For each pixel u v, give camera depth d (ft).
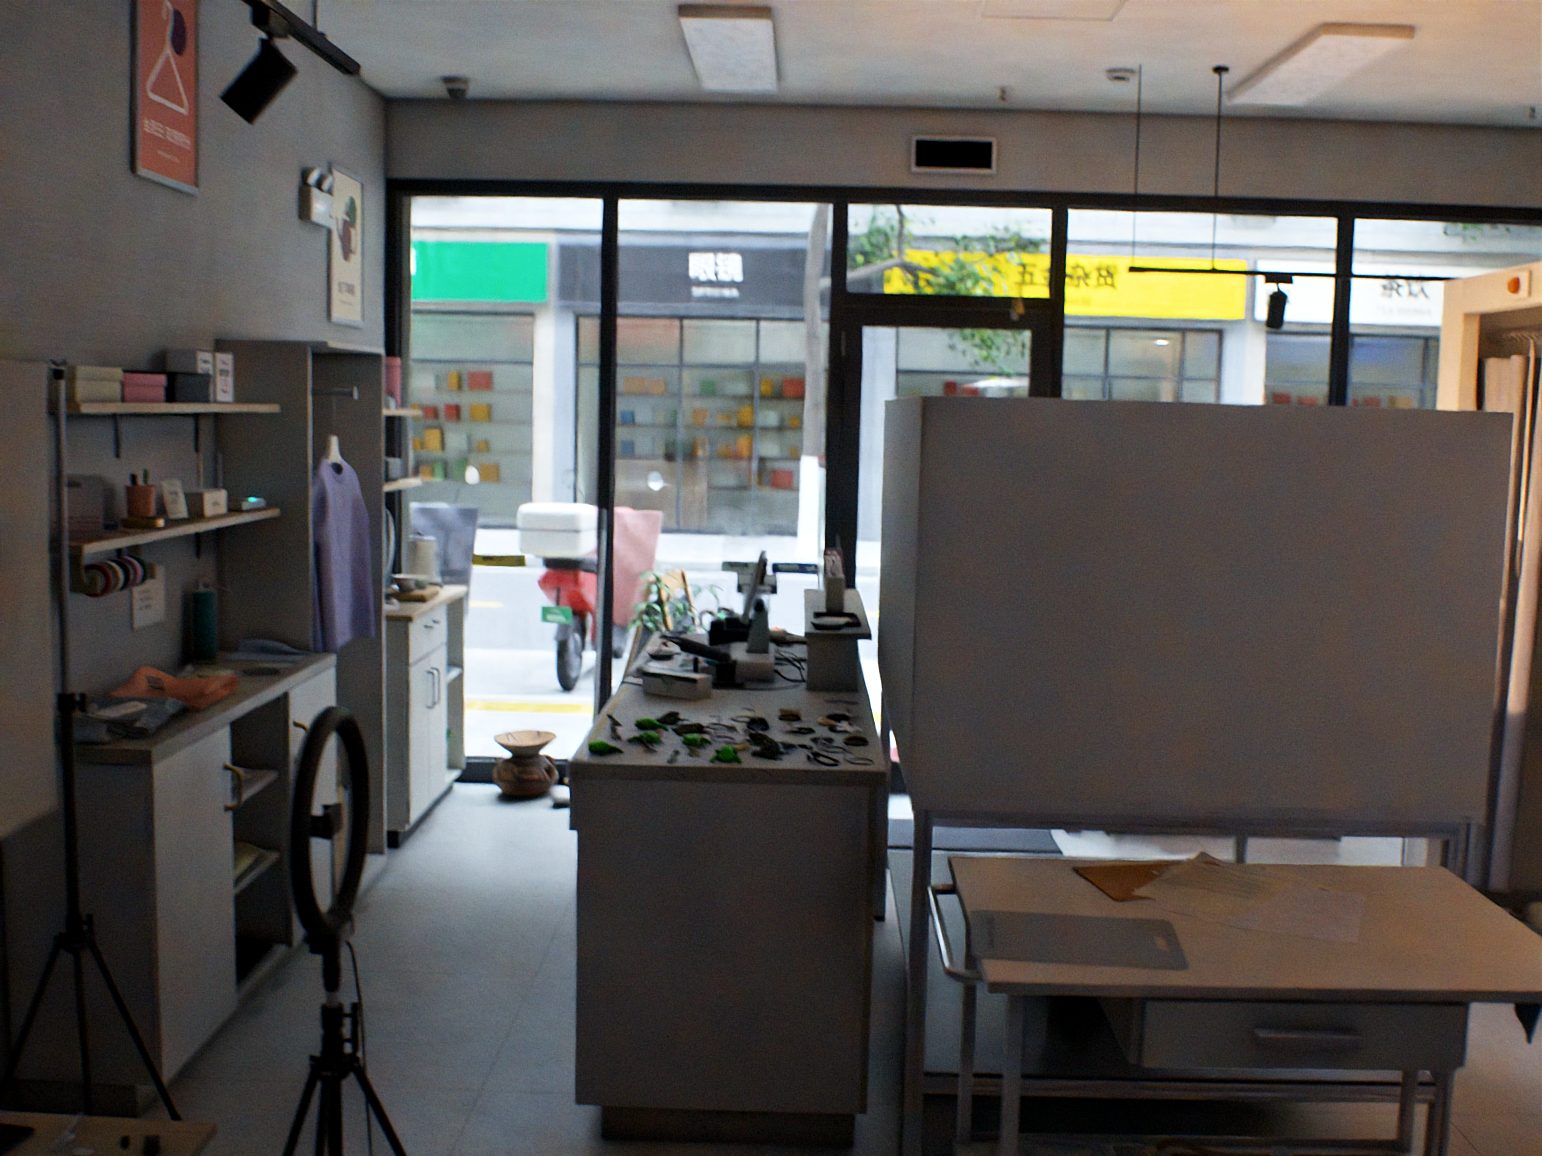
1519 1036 14.326
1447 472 10.958
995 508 11.064
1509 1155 11.937
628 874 11.720
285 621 16.328
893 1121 12.435
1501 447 10.930
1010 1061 8.204
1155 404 10.959
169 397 13.396
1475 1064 13.683
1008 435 11.008
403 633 19.395
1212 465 10.995
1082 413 10.979
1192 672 11.154
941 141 22.059
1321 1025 8.038
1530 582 16.580
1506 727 16.775
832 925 11.731
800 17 17.172
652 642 17.654
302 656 15.987
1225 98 20.823
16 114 11.767
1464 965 8.388
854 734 12.890
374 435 18.244
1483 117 21.386
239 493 16.194
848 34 17.903
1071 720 11.212
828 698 14.476
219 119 15.937
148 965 11.873
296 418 16.099
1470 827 11.278
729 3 16.638
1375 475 10.973
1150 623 11.124
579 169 22.276
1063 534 11.072
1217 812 11.277
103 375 11.961
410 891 18.018
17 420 9.961
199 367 14.474
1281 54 18.157
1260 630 11.110
